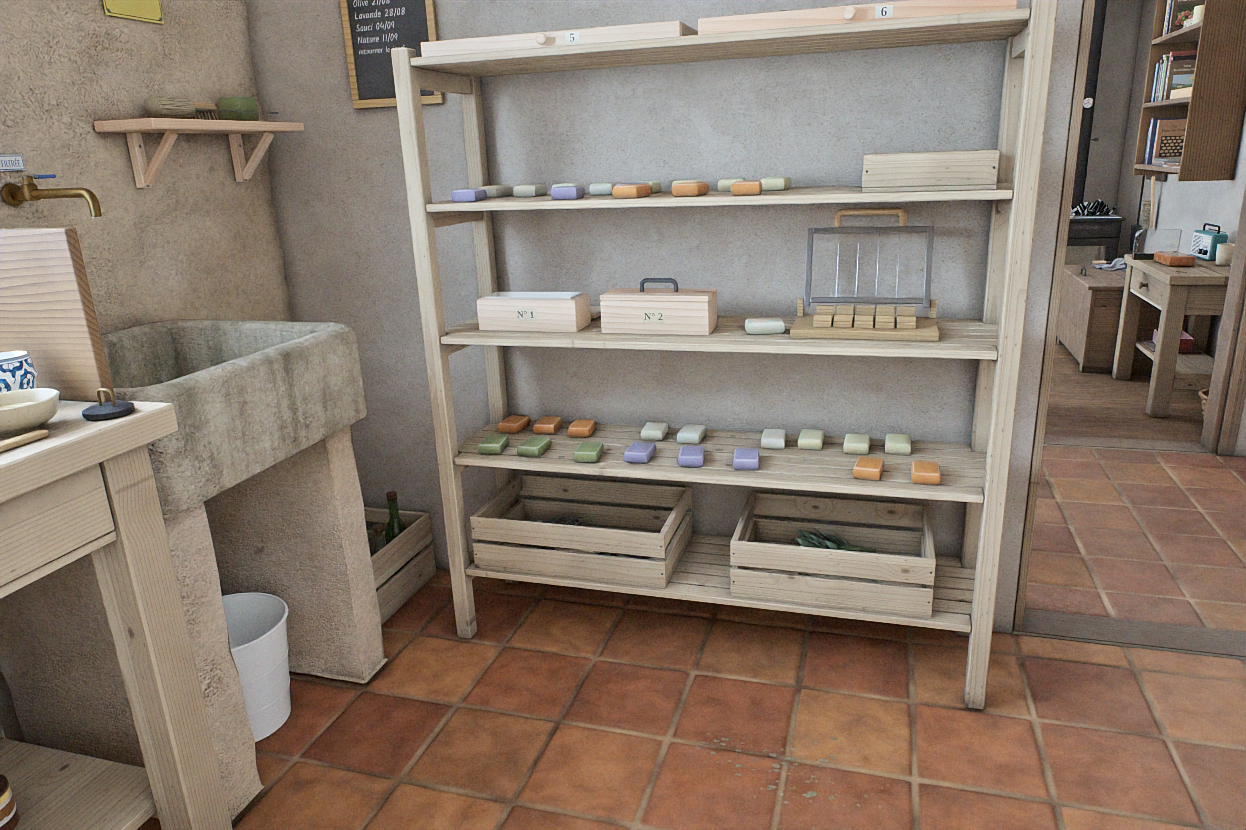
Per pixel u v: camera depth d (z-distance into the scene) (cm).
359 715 190.8
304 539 193.9
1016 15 144.3
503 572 211.2
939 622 181.6
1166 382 362.1
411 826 158.4
